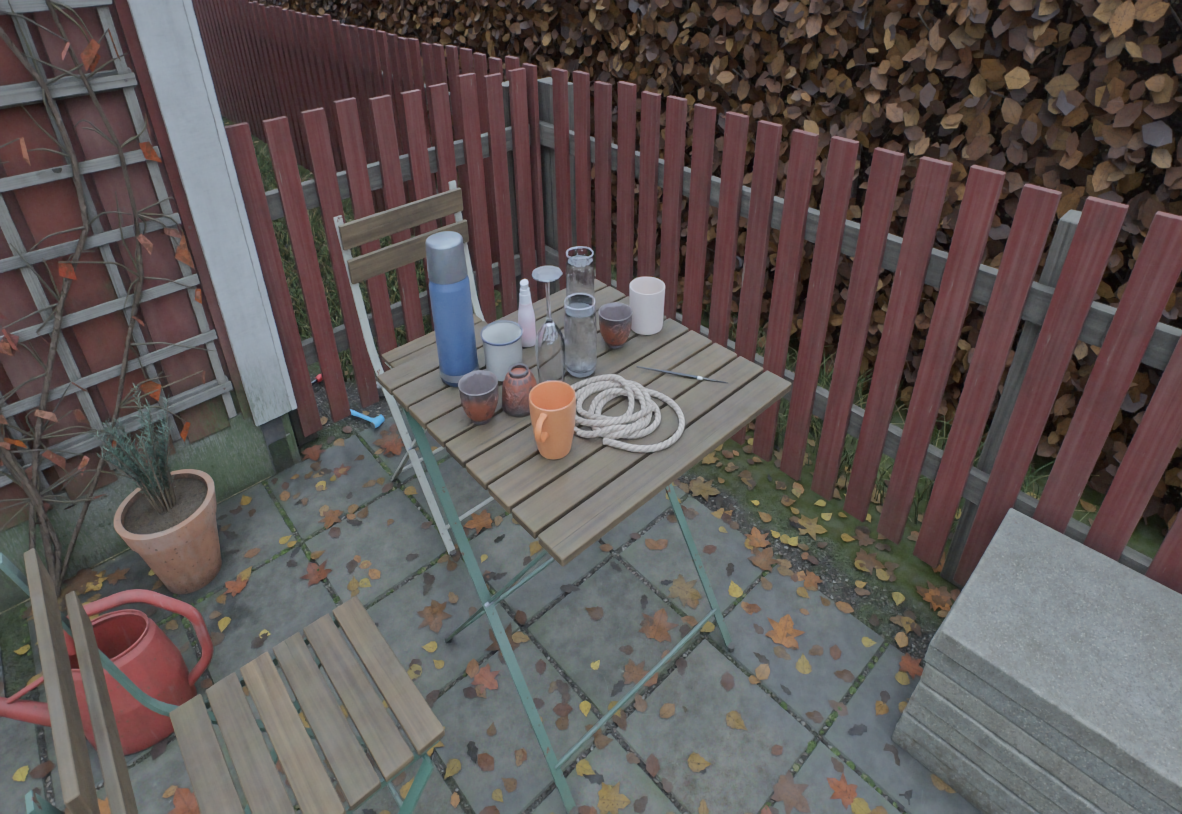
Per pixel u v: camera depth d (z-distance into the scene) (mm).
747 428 2434
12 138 1521
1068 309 1380
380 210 3985
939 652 1343
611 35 2906
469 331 1284
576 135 2400
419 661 1704
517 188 2619
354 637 1206
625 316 1440
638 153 2245
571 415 1112
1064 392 2052
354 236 1831
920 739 1450
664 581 1897
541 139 2598
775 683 1641
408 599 1862
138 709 1470
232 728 1066
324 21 3738
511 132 2528
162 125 1715
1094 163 1939
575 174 2476
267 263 2043
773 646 1724
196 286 1924
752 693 1622
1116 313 1317
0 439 1659
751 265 1985
